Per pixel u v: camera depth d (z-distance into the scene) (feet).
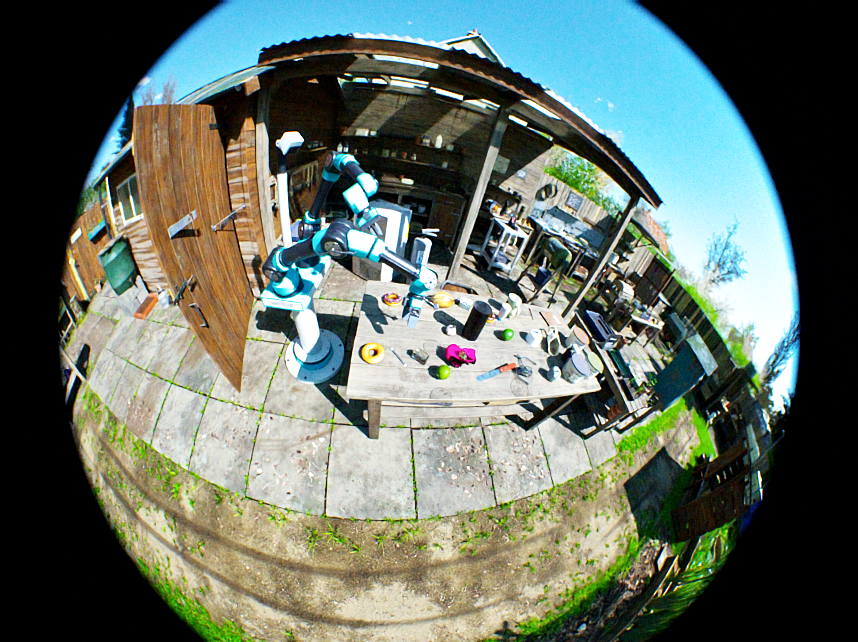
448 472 4.390
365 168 10.137
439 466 4.453
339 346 5.862
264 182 4.071
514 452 4.998
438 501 3.878
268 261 2.603
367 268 8.140
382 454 4.362
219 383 4.033
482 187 5.078
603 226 13.522
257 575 1.553
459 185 11.158
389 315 3.751
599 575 2.208
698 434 6.377
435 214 10.855
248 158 3.267
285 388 4.712
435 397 2.891
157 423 2.304
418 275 2.534
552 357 4.032
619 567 2.197
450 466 4.489
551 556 2.995
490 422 5.517
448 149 9.489
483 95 3.304
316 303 6.956
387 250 2.334
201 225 2.544
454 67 2.390
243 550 1.816
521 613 1.902
